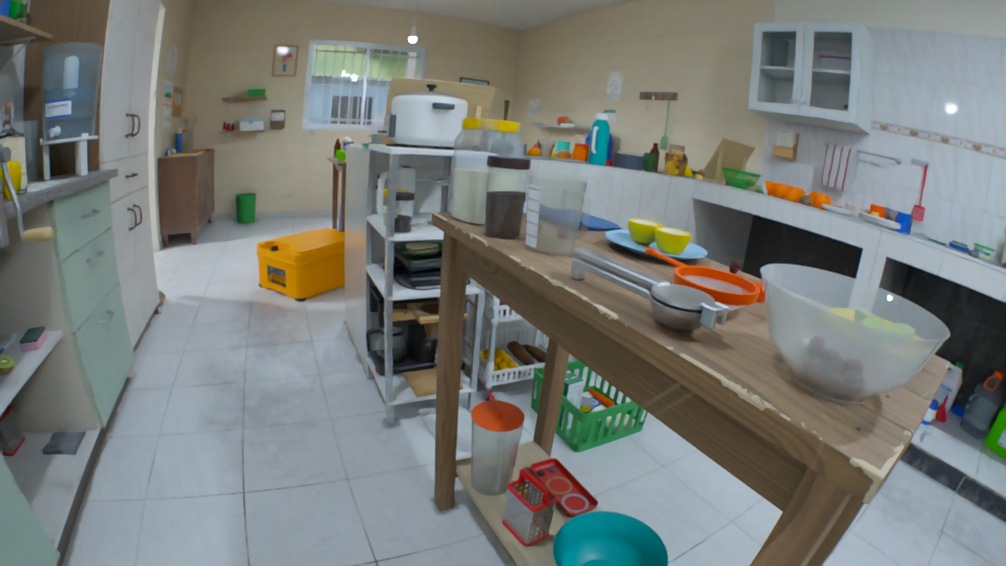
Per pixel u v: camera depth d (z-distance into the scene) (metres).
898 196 1.854
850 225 1.606
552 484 1.098
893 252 1.425
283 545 0.930
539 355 1.922
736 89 2.778
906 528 0.985
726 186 2.216
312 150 4.618
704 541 1.081
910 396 0.317
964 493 1.050
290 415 1.469
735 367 0.370
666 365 0.403
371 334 1.745
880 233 1.475
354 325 2.023
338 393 1.659
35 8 0.818
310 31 4.128
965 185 1.469
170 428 1.229
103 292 1.139
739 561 0.993
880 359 0.402
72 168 1.125
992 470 1.041
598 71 4.086
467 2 4.195
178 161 3.044
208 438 1.243
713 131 3.023
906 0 1.517
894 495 1.156
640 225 0.780
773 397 0.320
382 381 1.611
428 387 1.584
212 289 2.472
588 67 4.210
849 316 0.509
